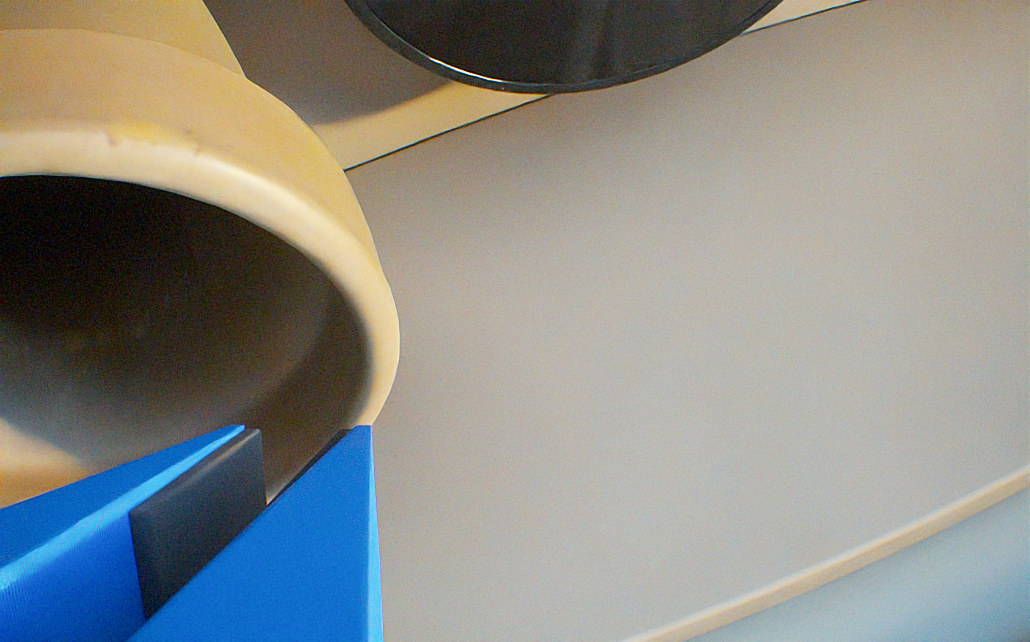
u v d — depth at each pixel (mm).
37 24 109
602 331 204
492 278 216
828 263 201
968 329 186
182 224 185
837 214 207
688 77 236
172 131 95
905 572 185
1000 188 201
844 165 213
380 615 76
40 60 92
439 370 207
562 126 235
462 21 184
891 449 177
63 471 170
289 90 215
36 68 91
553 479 190
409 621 180
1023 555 180
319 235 112
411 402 205
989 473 170
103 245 188
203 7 154
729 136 224
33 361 173
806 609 186
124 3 124
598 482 187
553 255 216
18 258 180
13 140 84
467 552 185
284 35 200
